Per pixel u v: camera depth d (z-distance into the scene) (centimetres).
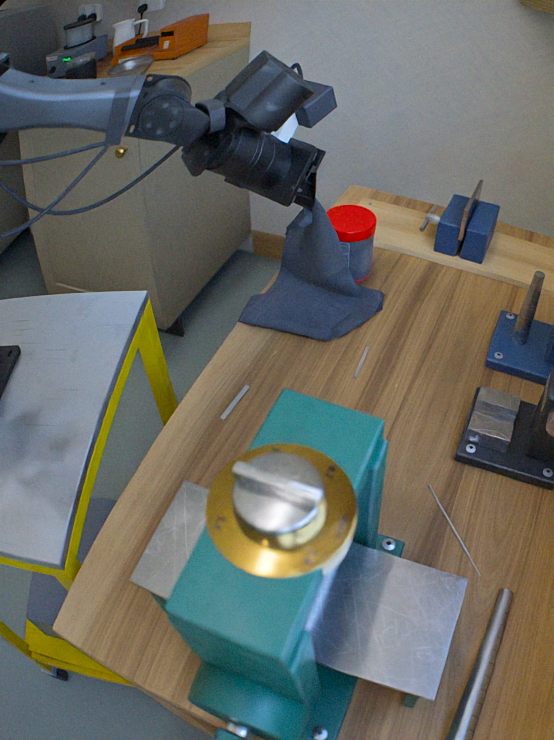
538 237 99.2
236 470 33.4
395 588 47.0
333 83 152.9
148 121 42.4
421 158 166.9
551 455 65.6
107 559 53.0
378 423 40.9
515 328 77.0
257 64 44.7
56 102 35.0
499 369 76.6
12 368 63.1
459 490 64.9
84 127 39.4
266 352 73.5
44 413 60.2
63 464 56.6
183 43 124.2
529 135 152.0
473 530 62.0
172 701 45.8
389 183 176.5
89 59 108.5
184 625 31.5
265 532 32.7
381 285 84.7
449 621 45.8
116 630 48.7
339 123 163.5
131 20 127.2
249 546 33.7
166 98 41.3
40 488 54.2
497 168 163.0
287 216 196.0
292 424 39.8
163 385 87.5
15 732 92.3
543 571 60.0
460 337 80.1
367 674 42.2
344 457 38.7
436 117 155.0
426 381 74.2
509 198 169.7
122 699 109.7
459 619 55.6
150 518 56.9
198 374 172.2
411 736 47.7
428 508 62.9
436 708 49.7
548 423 58.9
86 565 52.0
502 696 51.2
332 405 41.3
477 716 48.2
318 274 76.0
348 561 47.8
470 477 66.1
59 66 123.8
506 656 53.8
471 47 135.1
